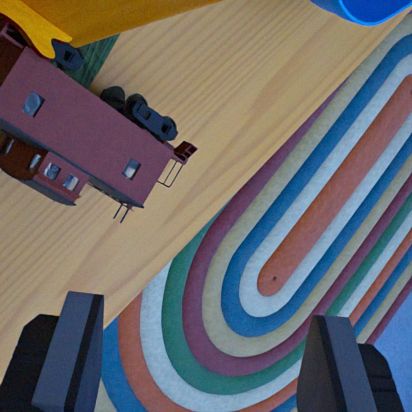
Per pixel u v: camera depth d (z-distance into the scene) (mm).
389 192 1392
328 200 1274
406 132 1365
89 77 298
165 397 1177
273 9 353
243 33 346
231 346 1237
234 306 1205
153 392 1151
